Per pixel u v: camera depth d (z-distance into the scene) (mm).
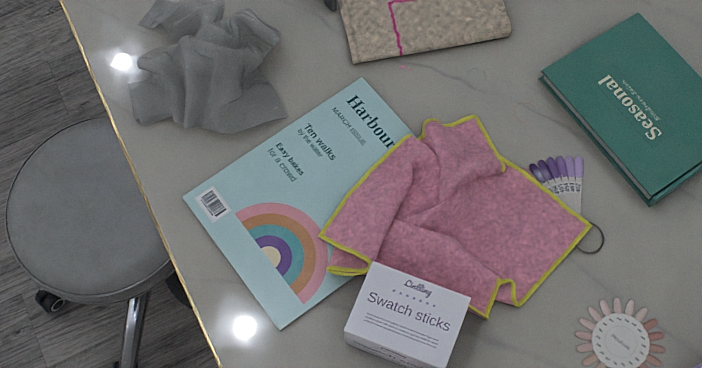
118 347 1696
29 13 2060
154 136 1010
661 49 1012
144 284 1311
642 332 887
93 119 1413
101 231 1314
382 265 869
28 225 1323
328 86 1031
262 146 993
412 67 1039
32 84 1971
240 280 930
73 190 1346
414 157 952
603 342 885
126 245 1302
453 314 845
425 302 851
